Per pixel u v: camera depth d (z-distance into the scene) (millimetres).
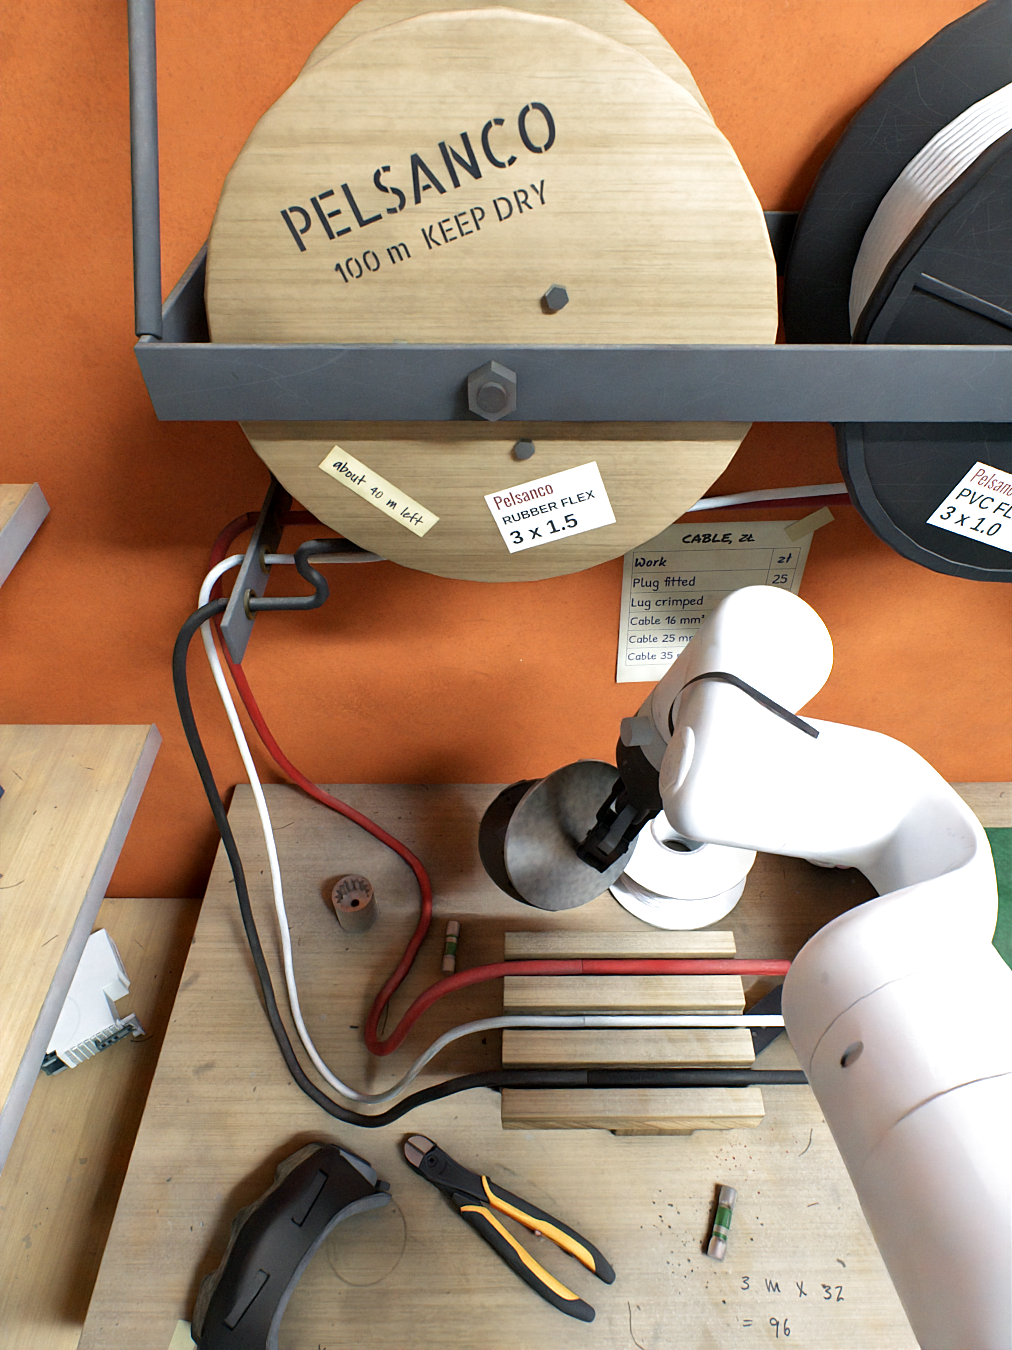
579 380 434
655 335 437
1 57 503
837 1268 678
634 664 877
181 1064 784
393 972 846
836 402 443
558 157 378
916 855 416
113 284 599
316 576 576
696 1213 704
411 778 1019
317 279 416
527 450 481
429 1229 696
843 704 927
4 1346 837
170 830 1097
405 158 378
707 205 393
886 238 508
